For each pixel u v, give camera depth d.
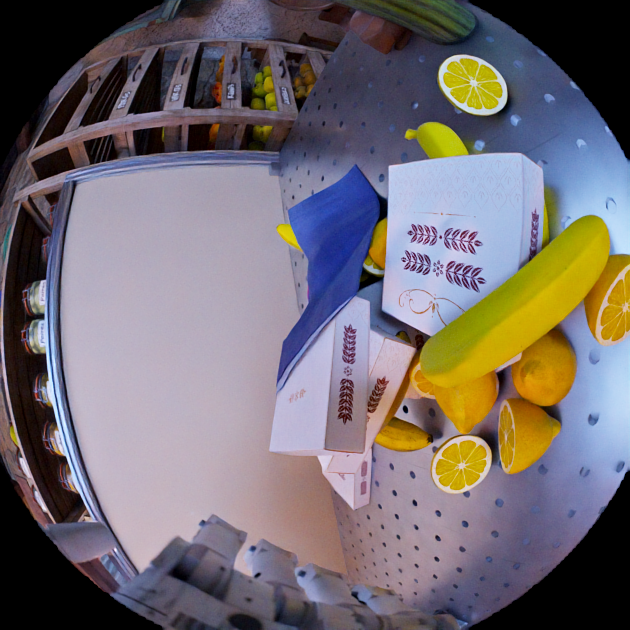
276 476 0.601
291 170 0.649
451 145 0.209
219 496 0.542
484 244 0.161
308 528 0.598
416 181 0.208
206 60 1.178
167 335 0.571
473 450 0.230
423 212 0.208
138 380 0.529
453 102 0.179
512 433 0.170
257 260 0.678
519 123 0.167
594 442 0.124
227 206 0.672
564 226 0.159
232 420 0.592
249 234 0.681
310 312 0.310
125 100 0.517
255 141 1.026
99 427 0.469
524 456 0.153
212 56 1.173
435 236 0.201
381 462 0.427
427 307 0.220
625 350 0.106
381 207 0.367
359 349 0.245
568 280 0.099
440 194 0.188
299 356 0.283
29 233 0.558
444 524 0.287
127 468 0.475
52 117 0.403
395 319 0.316
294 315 0.689
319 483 0.635
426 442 0.306
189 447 0.543
